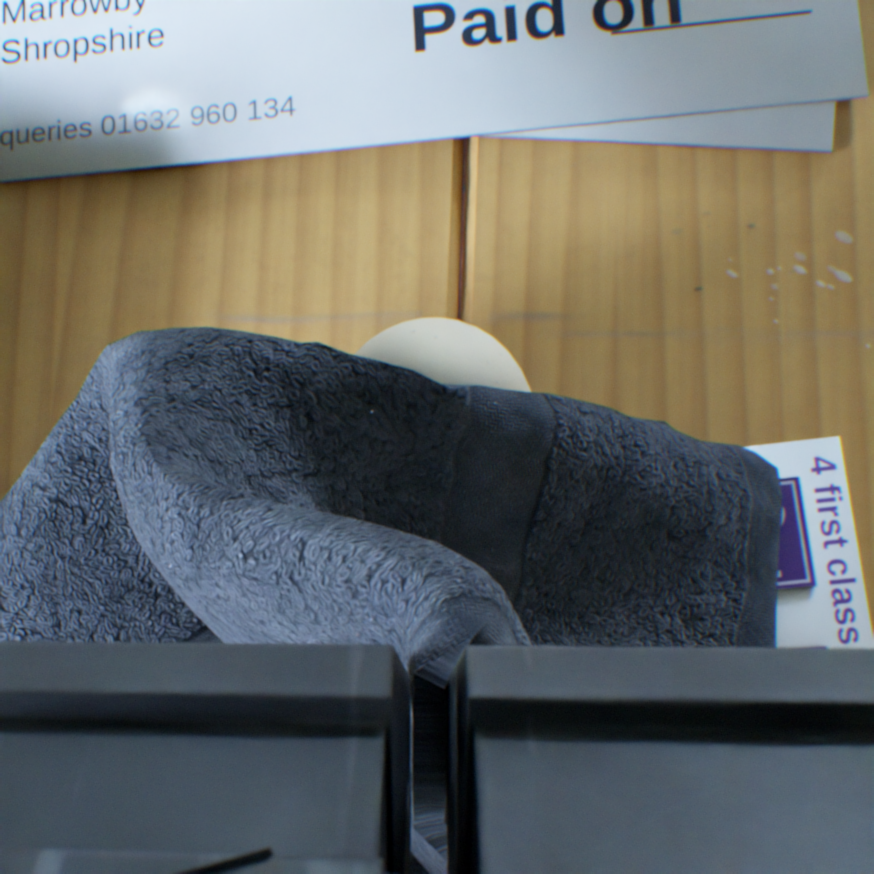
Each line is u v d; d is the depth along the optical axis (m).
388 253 0.305
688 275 0.294
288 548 0.182
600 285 0.296
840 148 0.294
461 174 0.308
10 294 0.317
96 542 0.271
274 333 0.305
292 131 0.310
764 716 0.071
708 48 0.299
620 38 0.302
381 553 0.171
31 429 0.310
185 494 0.201
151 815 0.069
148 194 0.316
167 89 0.316
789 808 0.067
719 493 0.262
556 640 0.254
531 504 0.243
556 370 0.294
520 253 0.300
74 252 0.316
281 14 0.315
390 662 0.076
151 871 0.061
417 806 0.161
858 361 0.285
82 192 0.319
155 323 0.310
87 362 0.311
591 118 0.300
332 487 0.233
